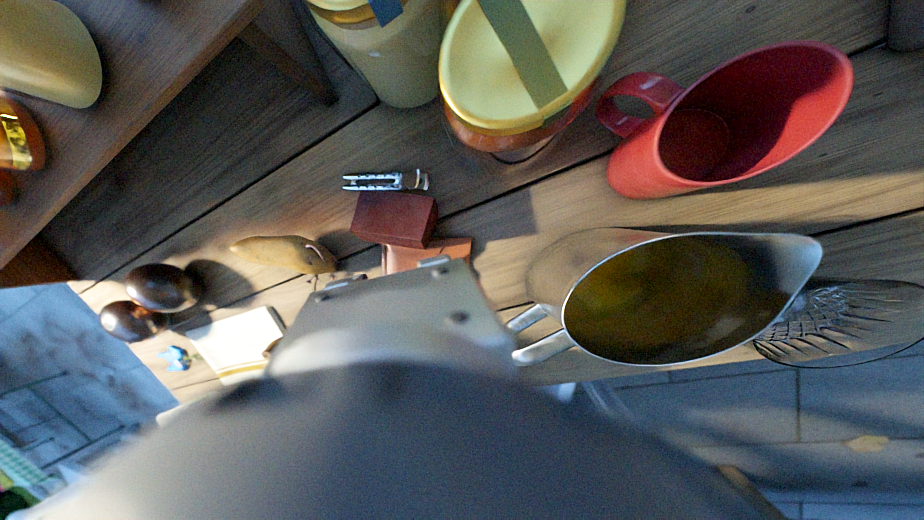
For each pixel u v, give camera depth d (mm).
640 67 237
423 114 293
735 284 193
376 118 306
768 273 170
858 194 238
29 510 1877
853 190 237
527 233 319
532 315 312
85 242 522
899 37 192
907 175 226
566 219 302
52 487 4545
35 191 307
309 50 277
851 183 236
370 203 303
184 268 486
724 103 222
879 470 1043
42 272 534
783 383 993
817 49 158
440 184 319
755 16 210
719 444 1163
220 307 512
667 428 1192
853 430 1004
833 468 1085
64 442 3355
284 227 397
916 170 224
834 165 234
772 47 161
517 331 319
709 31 219
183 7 189
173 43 201
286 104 323
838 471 1085
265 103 328
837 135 226
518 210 310
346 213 364
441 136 297
